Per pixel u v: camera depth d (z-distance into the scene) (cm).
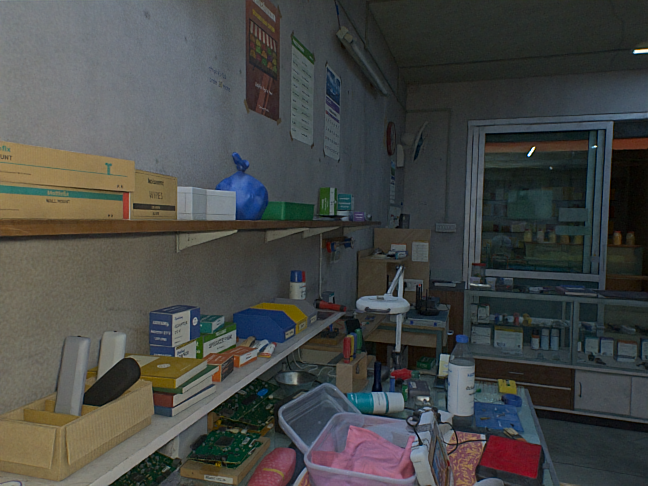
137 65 114.0
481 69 482.6
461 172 527.2
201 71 140.0
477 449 137.4
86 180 72.0
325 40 251.3
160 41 121.9
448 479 114.3
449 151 528.8
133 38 112.5
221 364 111.6
